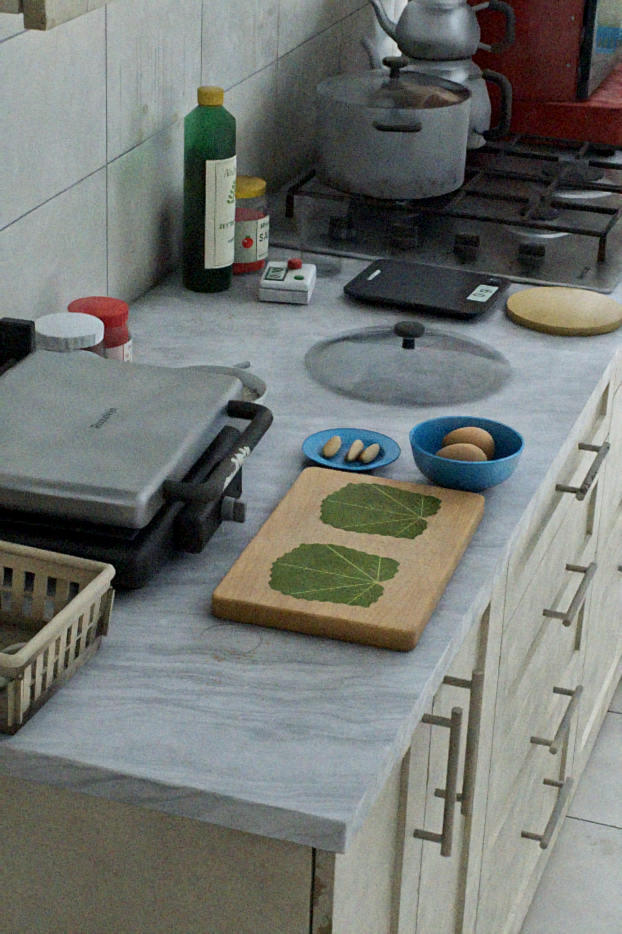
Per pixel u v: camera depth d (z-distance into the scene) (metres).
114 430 1.890
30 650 1.570
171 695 1.665
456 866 2.173
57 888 1.708
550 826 2.538
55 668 1.649
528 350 2.422
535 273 2.659
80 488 1.777
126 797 1.567
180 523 1.859
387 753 1.600
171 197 2.585
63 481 1.785
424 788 1.893
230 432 2.037
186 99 2.576
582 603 2.734
